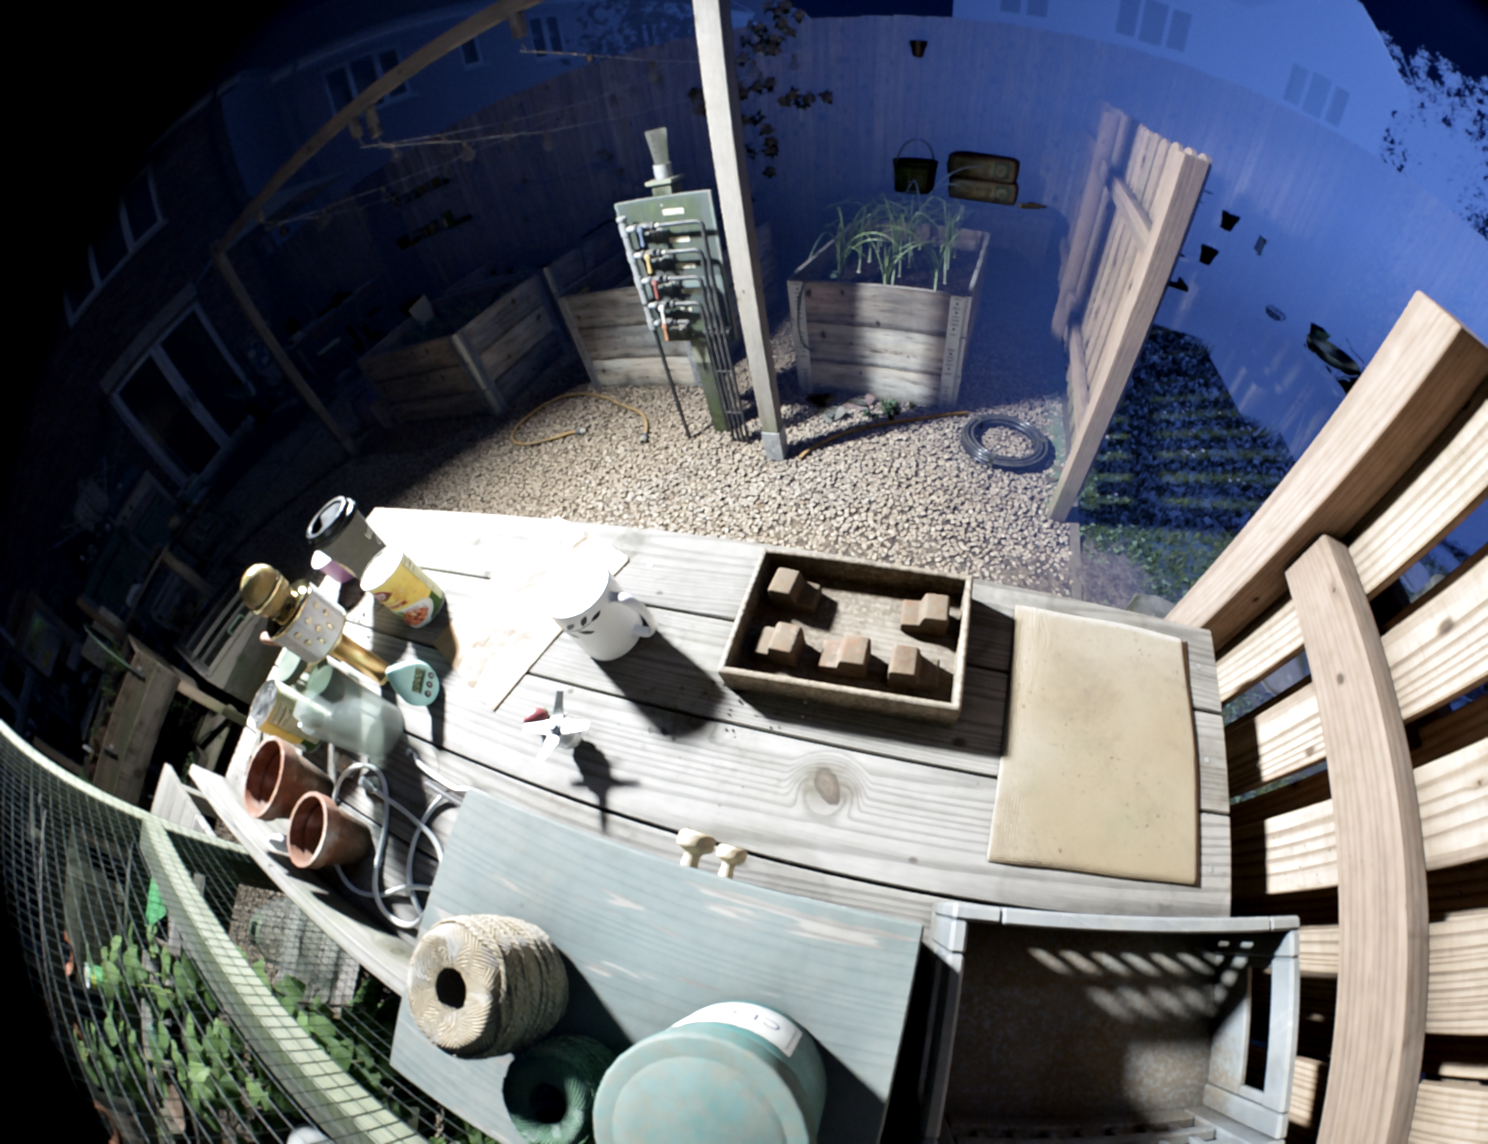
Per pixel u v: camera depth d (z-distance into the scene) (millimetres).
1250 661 588
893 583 560
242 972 215
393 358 1813
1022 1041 349
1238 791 564
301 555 1776
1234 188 1825
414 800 432
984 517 1795
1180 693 510
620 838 431
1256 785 533
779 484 1865
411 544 616
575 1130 145
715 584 571
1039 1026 354
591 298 1789
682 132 2120
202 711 1171
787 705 500
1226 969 353
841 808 453
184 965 205
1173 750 479
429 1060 176
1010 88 1707
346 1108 178
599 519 1785
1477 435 227
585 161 2241
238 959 226
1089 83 1554
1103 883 421
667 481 1886
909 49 1572
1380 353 284
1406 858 262
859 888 419
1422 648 304
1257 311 2488
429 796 435
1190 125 1584
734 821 444
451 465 2032
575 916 228
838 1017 212
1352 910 299
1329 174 1435
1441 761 267
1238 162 1665
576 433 2052
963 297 1627
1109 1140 264
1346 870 321
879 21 1417
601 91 1755
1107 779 465
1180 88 1395
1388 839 283
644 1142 123
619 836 432
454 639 530
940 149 2153
